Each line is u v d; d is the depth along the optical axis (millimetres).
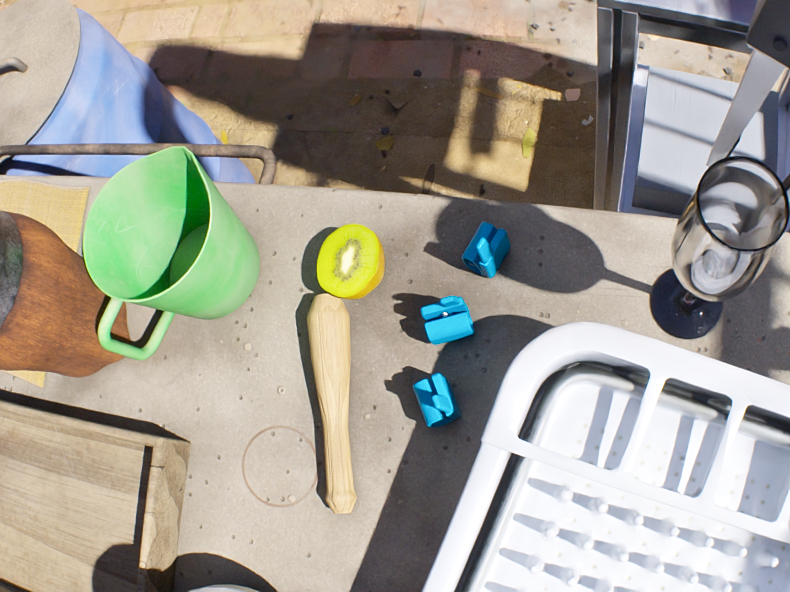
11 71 988
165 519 569
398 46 1653
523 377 484
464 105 1572
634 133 1310
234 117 1704
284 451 589
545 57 1558
